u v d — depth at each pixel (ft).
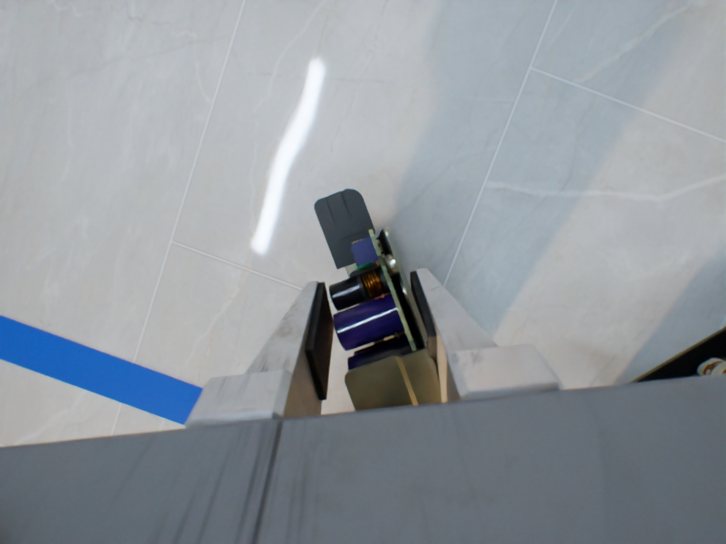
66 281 0.534
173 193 0.518
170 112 0.507
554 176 0.504
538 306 0.522
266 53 0.496
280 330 0.262
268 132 0.506
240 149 0.510
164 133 0.510
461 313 0.253
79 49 0.501
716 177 0.499
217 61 0.498
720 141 0.494
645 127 0.495
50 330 0.542
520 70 0.491
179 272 0.529
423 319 0.267
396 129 0.502
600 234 0.510
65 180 0.519
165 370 0.545
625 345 0.525
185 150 0.511
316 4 0.488
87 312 0.538
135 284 0.533
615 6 0.480
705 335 0.521
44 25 0.499
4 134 0.515
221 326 0.536
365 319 0.309
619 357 0.527
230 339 0.538
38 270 0.534
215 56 0.498
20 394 0.554
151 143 0.512
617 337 0.524
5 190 0.523
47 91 0.508
